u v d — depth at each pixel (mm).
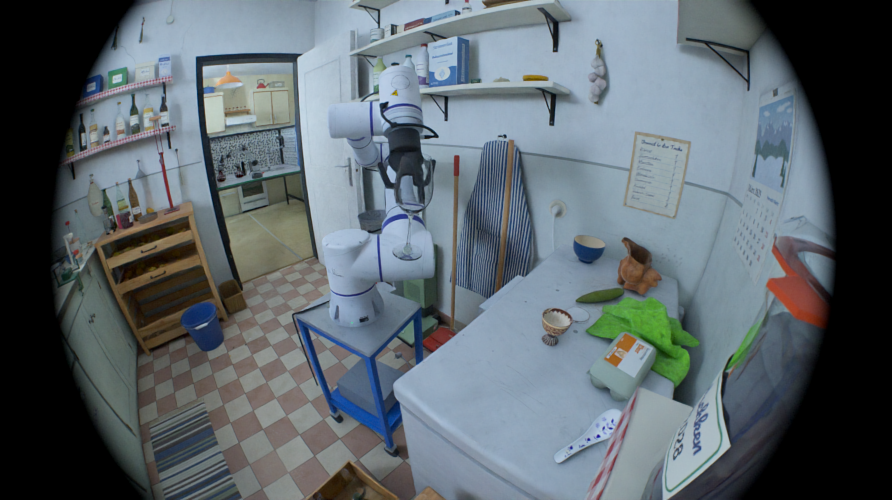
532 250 1328
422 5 1290
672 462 70
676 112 763
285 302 2147
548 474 348
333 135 717
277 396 1318
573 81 980
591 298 759
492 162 1326
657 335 548
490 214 1417
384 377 1154
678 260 909
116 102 1035
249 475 871
